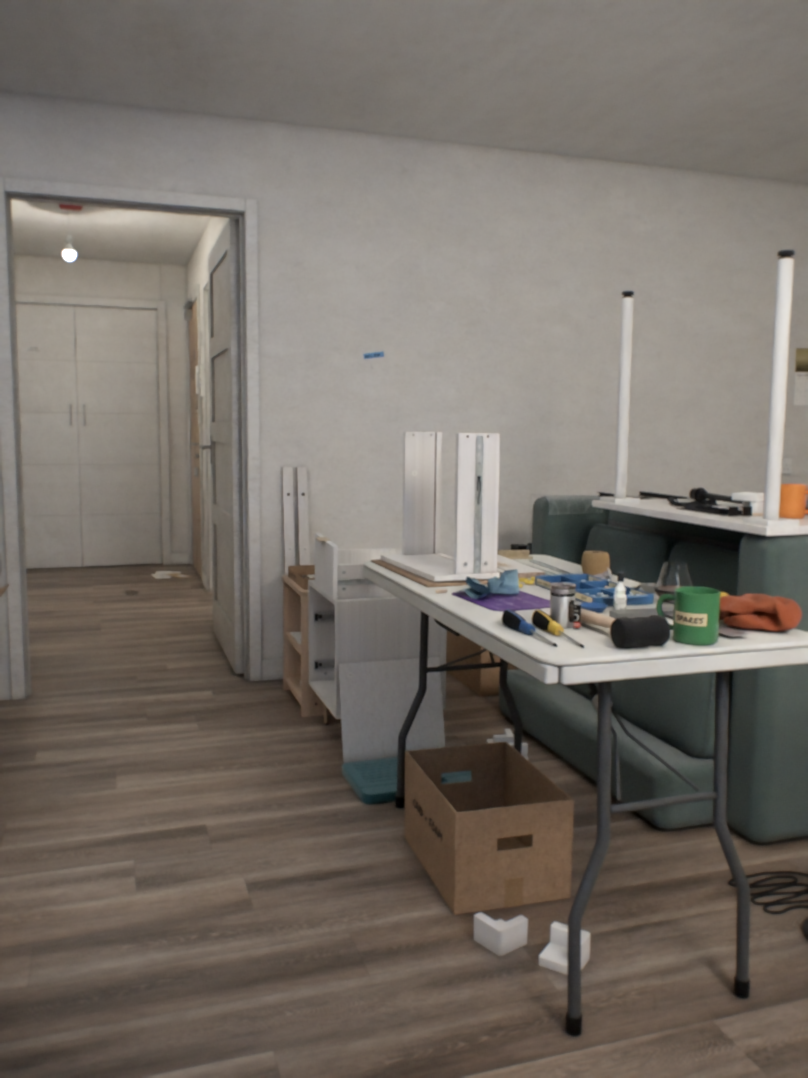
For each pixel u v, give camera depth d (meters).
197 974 1.875
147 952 1.952
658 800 1.731
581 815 2.667
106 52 3.105
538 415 4.330
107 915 2.098
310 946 1.981
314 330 3.950
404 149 3.982
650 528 3.355
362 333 4.018
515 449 4.313
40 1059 1.620
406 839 2.493
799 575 2.388
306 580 3.517
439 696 3.131
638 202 4.366
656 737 2.788
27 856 2.380
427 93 3.455
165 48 3.067
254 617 3.999
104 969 1.889
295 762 3.066
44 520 7.068
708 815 2.573
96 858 2.373
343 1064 1.615
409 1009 1.769
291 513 3.971
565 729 3.040
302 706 3.539
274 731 3.376
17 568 3.671
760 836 2.460
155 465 7.280
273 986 1.838
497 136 3.955
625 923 2.086
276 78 3.321
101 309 7.021
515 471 4.326
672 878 2.297
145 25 2.892
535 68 3.206
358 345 4.018
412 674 3.110
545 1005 1.786
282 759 3.092
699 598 1.639
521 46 3.023
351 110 3.649
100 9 2.784
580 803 2.753
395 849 2.440
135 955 1.940
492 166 4.117
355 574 3.055
